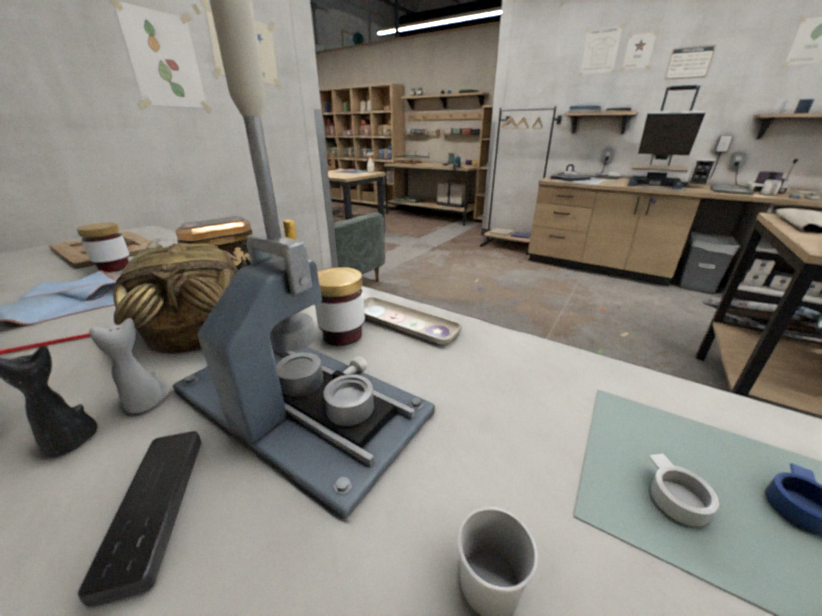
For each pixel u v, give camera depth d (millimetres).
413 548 271
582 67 3177
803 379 1438
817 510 292
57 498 307
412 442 364
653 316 2467
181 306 477
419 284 2976
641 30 2869
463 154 5042
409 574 255
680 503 282
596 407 409
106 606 237
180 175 1290
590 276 3148
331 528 285
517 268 3328
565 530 284
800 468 312
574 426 384
